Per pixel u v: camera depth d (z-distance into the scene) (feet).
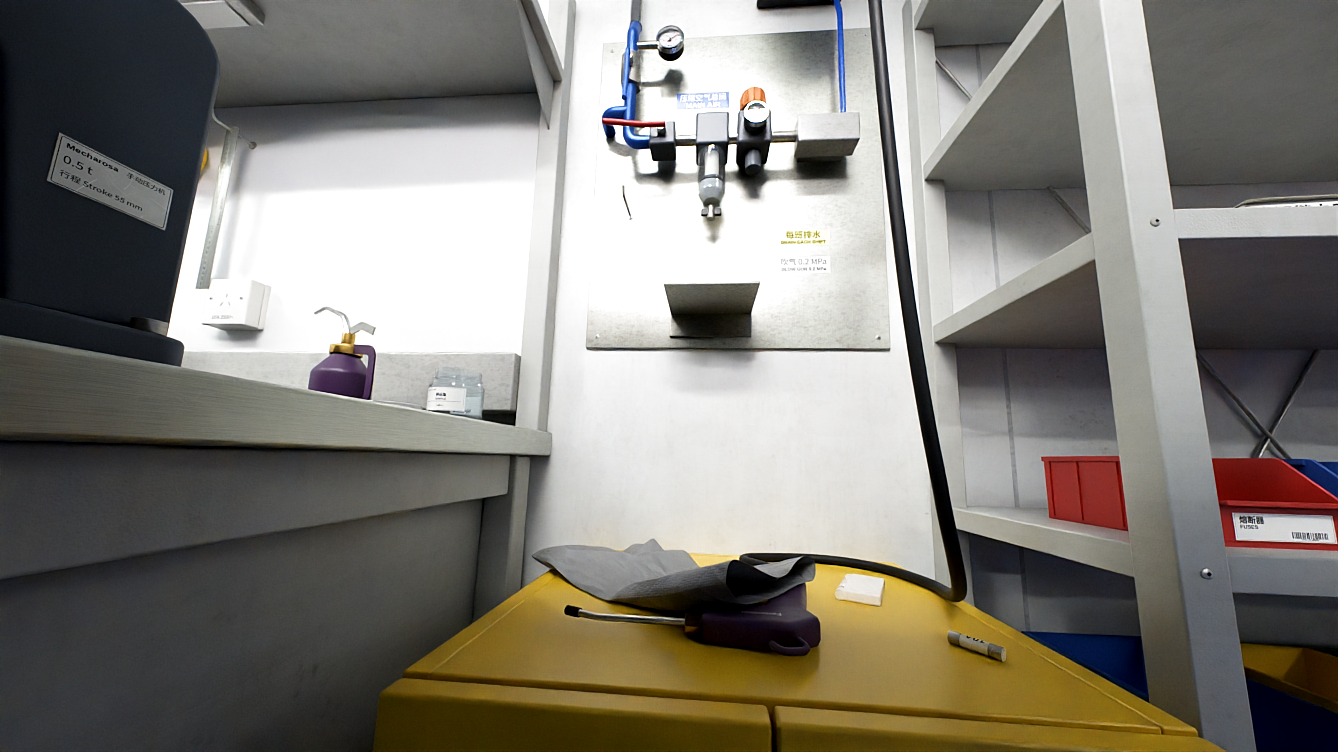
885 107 1.335
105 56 0.816
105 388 0.591
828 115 2.192
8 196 0.708
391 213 2.506
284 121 2.667
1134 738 0.760
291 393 0.855
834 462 2.161
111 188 0.826
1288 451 1.997
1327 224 1.080
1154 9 1.369
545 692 0.859
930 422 1.188
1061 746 0.737
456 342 2.352
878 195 2.327
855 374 2.216
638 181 2.460
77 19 0.780
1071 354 2.141
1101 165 1.200
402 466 1.322
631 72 2.340
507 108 2.544
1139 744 0.744
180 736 0.875
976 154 2.024
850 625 1.240
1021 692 0.894
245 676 0.998
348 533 1.279
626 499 2.221
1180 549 0.994
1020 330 1.870
